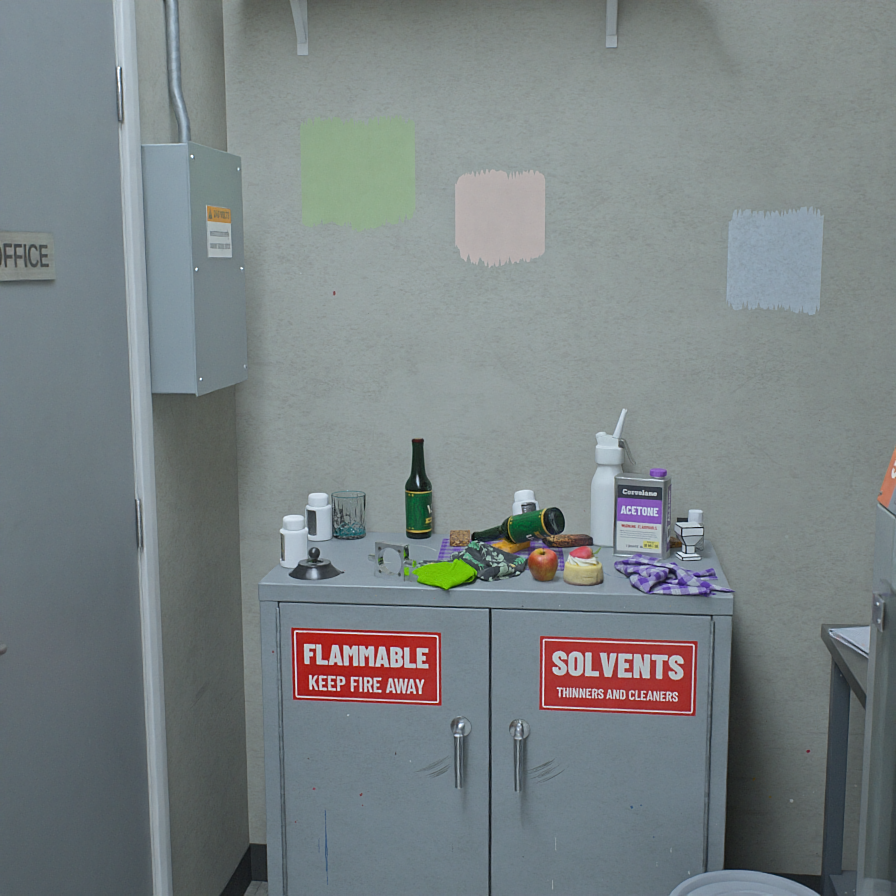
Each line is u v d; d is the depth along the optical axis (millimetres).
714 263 2558
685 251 2561
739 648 2682
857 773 2694
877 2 2439
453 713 2300
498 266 2614
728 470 2623
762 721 2702
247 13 2594
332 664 2314
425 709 2306
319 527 2637
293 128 2620
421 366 2668
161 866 2270
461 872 2350
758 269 2549
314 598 2296
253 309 2694
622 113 2533
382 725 2322
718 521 2643
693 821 2277
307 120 2614
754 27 2475
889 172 2487
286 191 2644
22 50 1699
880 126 2476
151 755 2231
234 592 2747
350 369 2689
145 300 2138
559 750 2287
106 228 2001
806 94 2483
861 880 1786
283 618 2312
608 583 2291
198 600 2495
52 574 1819
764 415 2595
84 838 1949
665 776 2269
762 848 2748
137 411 2130
